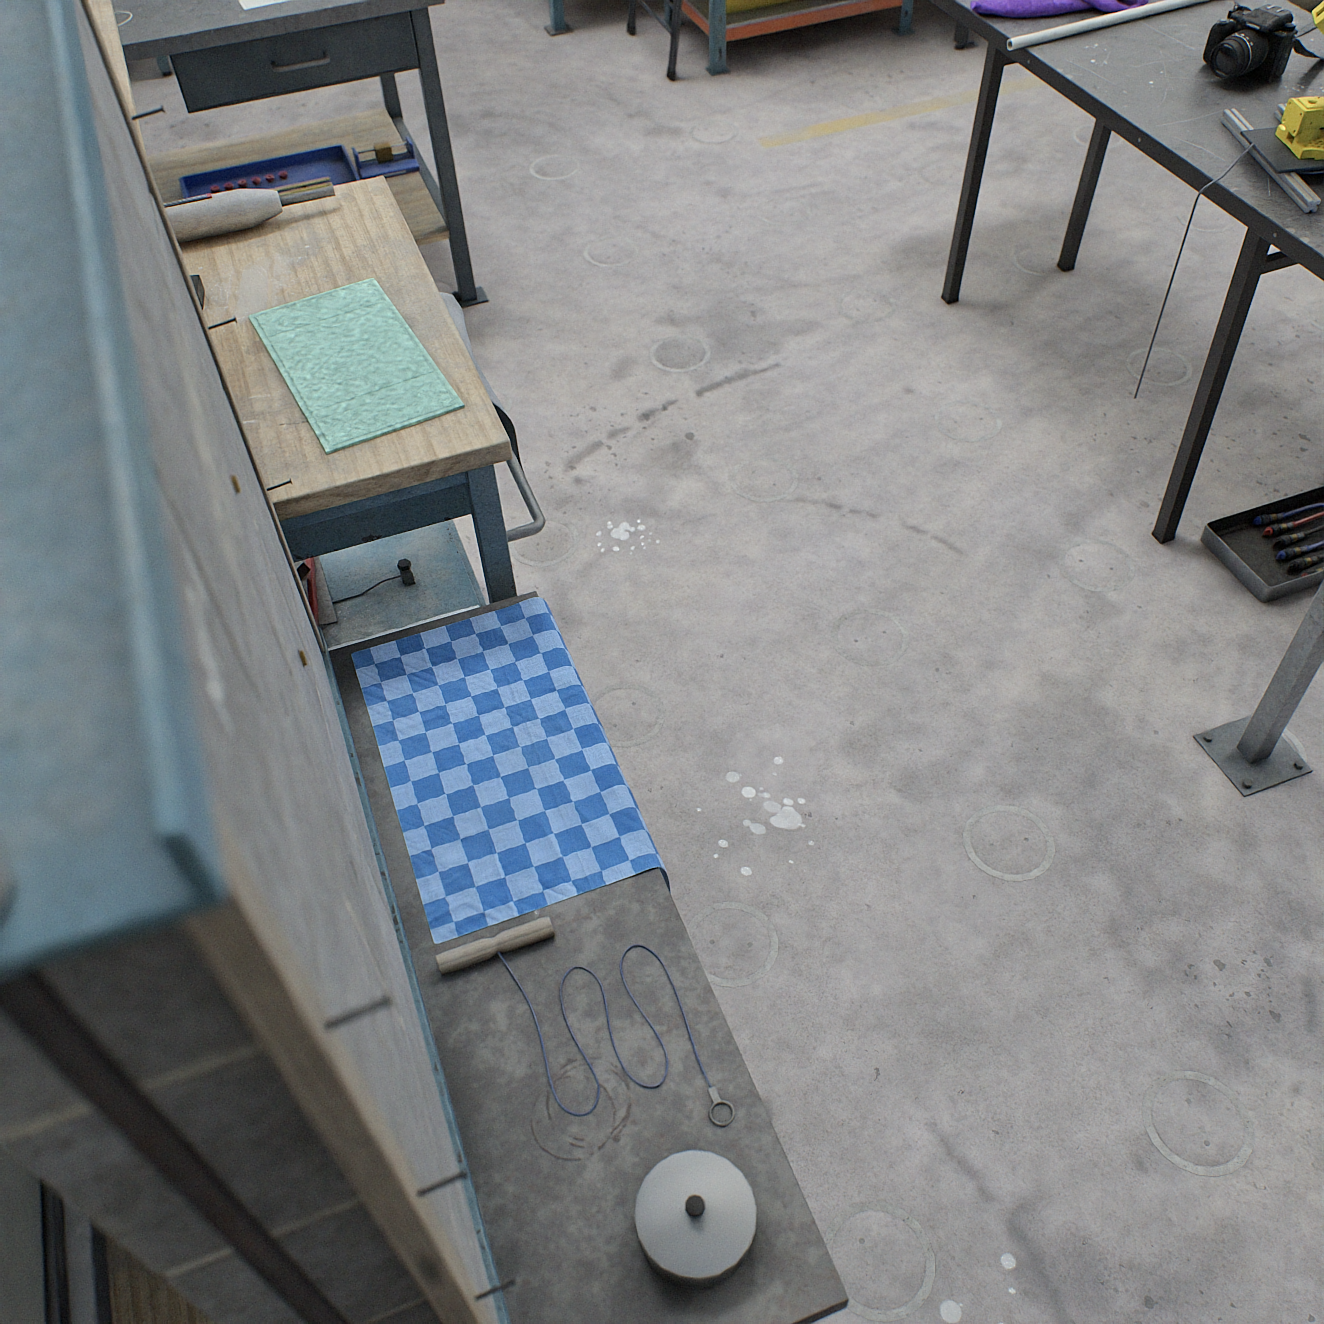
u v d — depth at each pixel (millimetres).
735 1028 1869
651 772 2185
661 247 3313
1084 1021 1855
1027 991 1890
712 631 2400
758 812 2121
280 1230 679
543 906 1311
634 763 2200
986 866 2034
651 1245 1045
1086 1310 1602
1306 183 1997
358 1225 710
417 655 1551
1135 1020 1853
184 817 334
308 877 633
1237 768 2136
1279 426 2733
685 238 3338
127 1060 506
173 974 476
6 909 353
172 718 361
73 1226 962
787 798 2138
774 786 2156
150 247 879
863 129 3697
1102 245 3235
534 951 1278
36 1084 495
